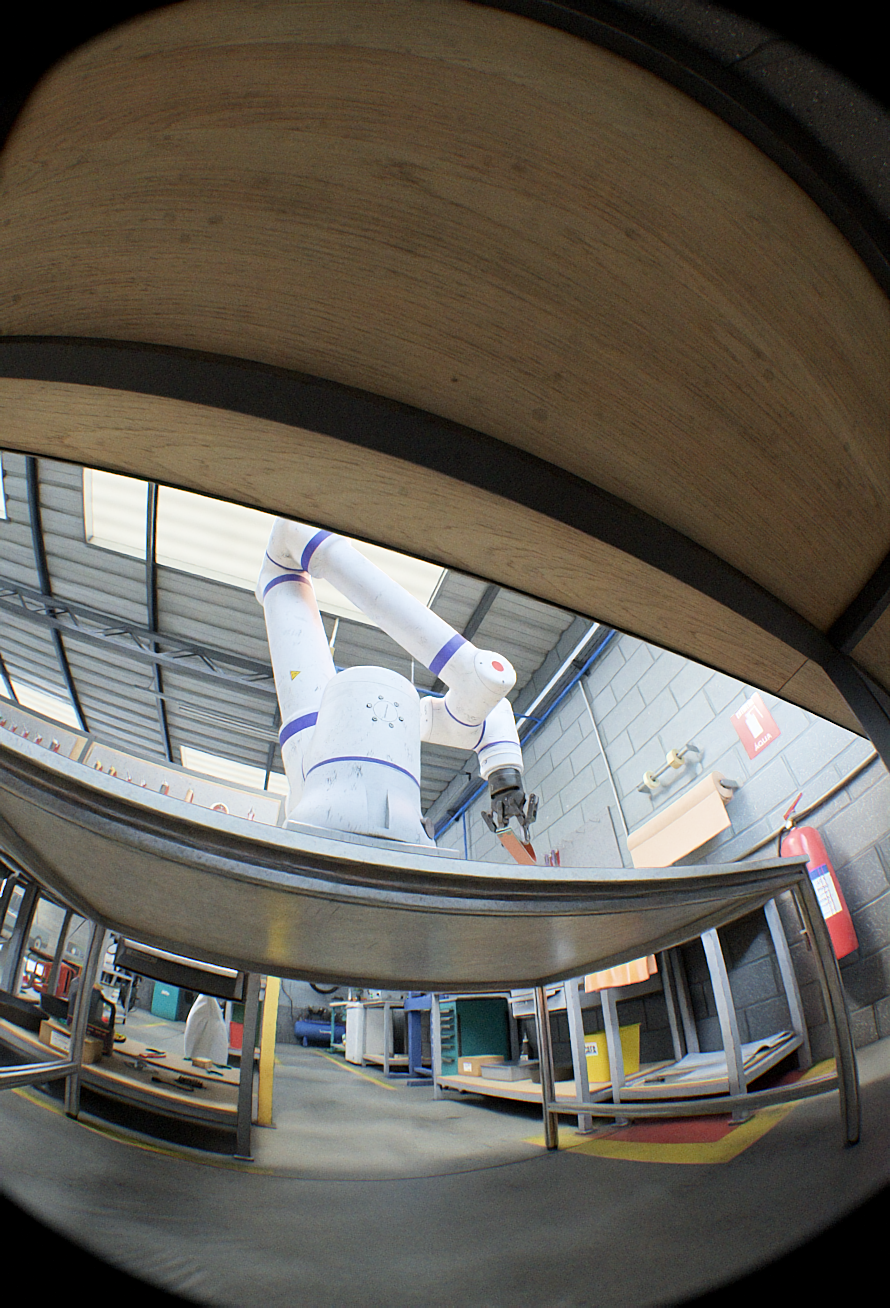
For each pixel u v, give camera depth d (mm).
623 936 813
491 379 315
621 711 2686
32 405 270
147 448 330
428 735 938
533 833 3199
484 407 331
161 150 134
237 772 5184
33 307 201
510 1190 485
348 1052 3747
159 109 97
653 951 925
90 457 324
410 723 615
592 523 357
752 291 234
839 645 472
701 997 1328
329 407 288
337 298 265
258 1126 894
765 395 300
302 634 892
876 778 1016
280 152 167
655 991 1581
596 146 165
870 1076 301
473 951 764
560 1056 1878
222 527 3012
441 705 950
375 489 379
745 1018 1066
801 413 305
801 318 238
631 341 286
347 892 377
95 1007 887
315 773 528
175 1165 369
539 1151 758
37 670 3795
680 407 321
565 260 244
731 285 235
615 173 182
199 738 4533
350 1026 3984
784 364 275
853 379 264
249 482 365
